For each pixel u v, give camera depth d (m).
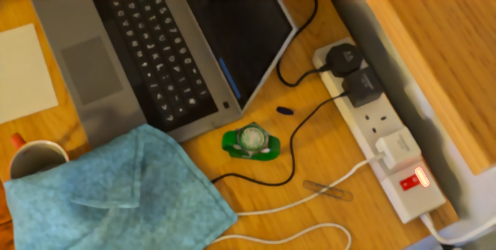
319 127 0.960
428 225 0.898
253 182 0.921
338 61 0.938
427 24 0.381
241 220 0.900
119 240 0.849
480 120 0.360
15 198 0.804
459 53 0.375
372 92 0.911
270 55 0.821
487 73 0.372
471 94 0.366
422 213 0.886
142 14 0.993
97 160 0.842
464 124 0.359
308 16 1.030
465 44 0.378
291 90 0.979
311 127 0.959
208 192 0.901
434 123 0.929
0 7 0.997
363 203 0.921
